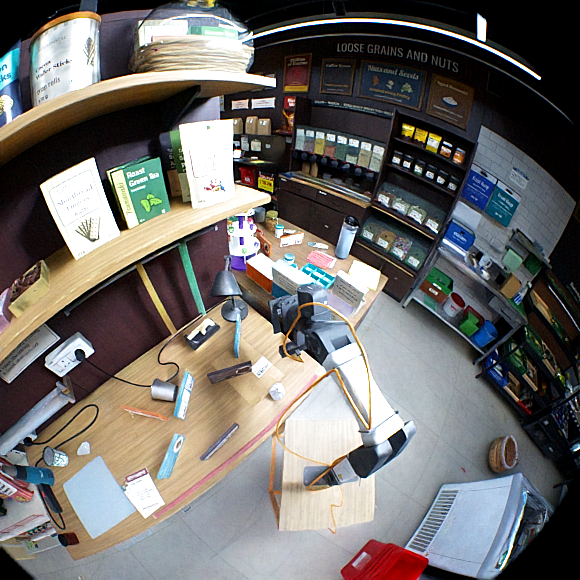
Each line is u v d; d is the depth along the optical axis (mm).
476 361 1494
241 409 644
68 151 231
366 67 1078
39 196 232
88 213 270
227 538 753
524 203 721
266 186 2638
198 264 738
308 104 1802
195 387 686
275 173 2973
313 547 701
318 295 396
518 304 961
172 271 666
